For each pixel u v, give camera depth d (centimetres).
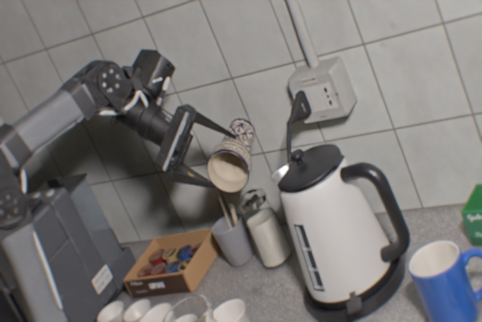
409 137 159.0
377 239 147.9
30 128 148.8
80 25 186.1
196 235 190.9
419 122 156.4
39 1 188.6
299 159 146.9
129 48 182.4
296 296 161.1
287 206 146.0
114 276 192.2
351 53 156.4
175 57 177.3
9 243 148.4
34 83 202.3
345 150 167.5
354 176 141.9
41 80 200.6
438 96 152.0
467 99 149.6
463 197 159.6
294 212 145.1
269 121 173.3
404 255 155.7
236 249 178.0
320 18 156.0
